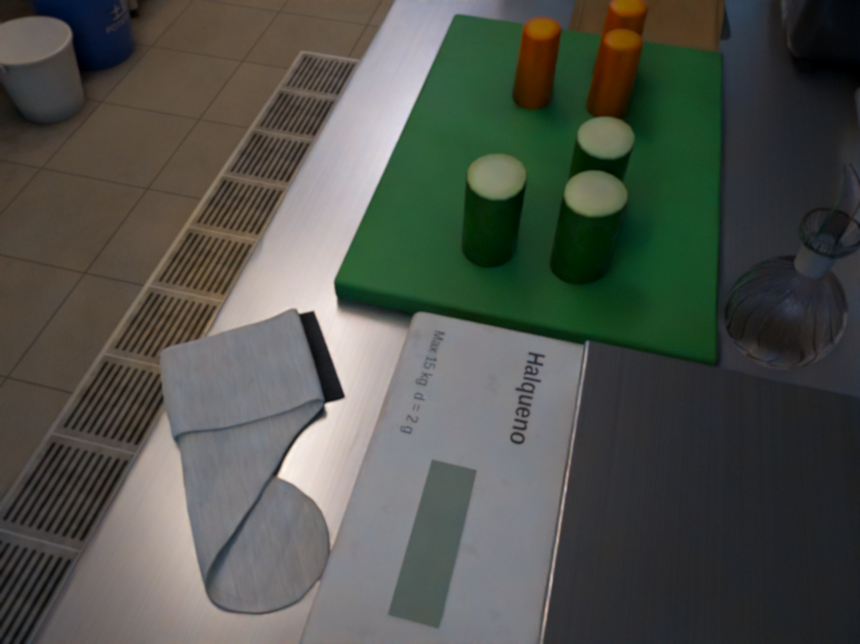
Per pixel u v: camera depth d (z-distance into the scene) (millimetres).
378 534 367
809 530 362
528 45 657
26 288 1695
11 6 2457
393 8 844
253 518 458
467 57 748
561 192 624
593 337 533
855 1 702
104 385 1531
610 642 327
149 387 1529
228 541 449
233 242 1792
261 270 590
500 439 402
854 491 375
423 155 651
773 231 628
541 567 358
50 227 1818
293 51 2318
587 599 339
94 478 1400
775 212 643
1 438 1454
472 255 567
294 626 421
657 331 533
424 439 401
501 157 542
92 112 2108
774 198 654
